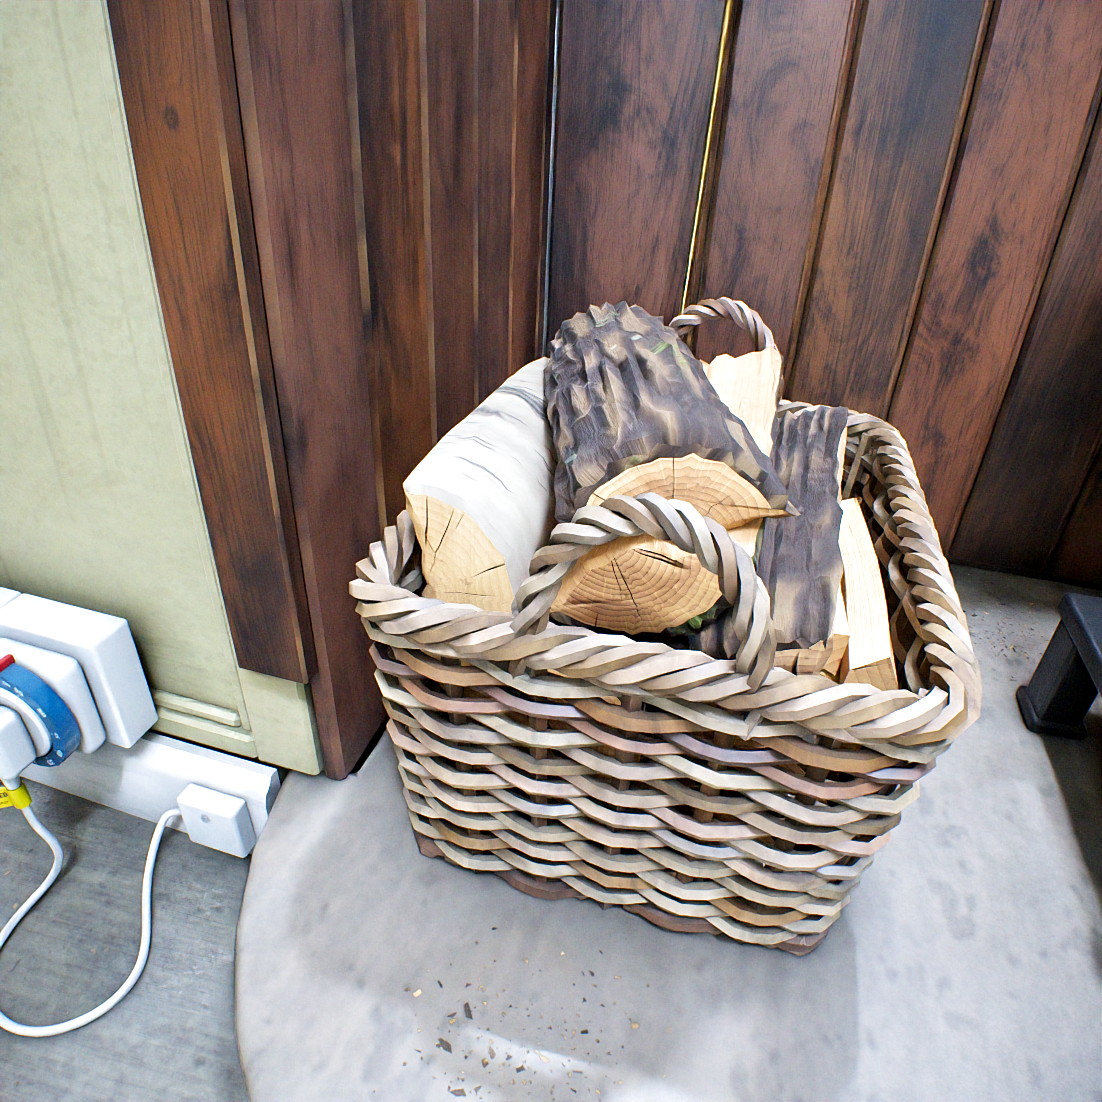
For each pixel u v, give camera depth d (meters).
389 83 0.371
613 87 0.620
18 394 0.393
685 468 0.298
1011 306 0.619
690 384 0.351
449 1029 0.350
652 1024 0.356
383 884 0.415
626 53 0.604
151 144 0.274
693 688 0.290
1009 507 0.704
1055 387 0.641
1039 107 0.545
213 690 0.473
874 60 0.560
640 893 0.386
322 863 0.425
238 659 0.410
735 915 0.370
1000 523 0.714
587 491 0.303
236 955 0.377
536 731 0.335
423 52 0.401
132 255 0.331
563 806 0.364
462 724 0.352
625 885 0.380
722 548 0.254
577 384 0.380
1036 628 0.652
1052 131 0.550
